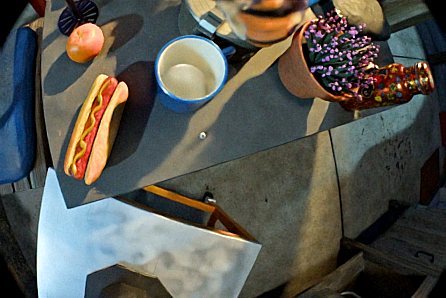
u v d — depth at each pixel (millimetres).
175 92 321
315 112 403
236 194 975
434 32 2063
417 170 1521
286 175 1048
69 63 271
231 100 353
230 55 293
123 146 305
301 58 279
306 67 279
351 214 1205
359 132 1208
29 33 300
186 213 912
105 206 355
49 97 263
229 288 428
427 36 1850
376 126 1269
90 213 346
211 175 941
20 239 651
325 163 1121
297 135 390
